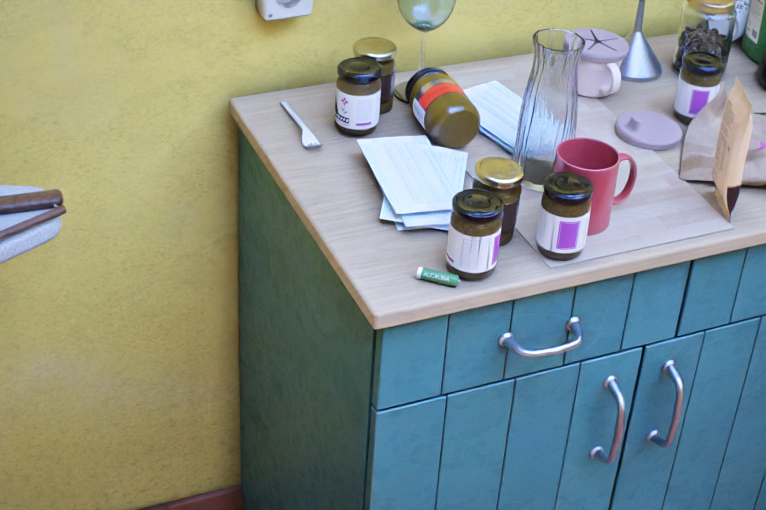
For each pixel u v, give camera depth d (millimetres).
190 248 2162
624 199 1826
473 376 1775
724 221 1834
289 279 1964
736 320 1931
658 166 1937
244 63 2017
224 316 2265
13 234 1673
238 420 2405
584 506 2028
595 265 1737
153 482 2406
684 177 1910
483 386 1797
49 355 2165
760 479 2184
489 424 1840
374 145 1885
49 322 2131
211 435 2399
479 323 1726
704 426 2039
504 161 1737
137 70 1952
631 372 1899
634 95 2104
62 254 2072
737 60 2229
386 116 2003
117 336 2199
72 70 1910
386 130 1971
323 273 1821
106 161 2014
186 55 1970
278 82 2058
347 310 1762
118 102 1968
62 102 1931
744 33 2246
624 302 1813
